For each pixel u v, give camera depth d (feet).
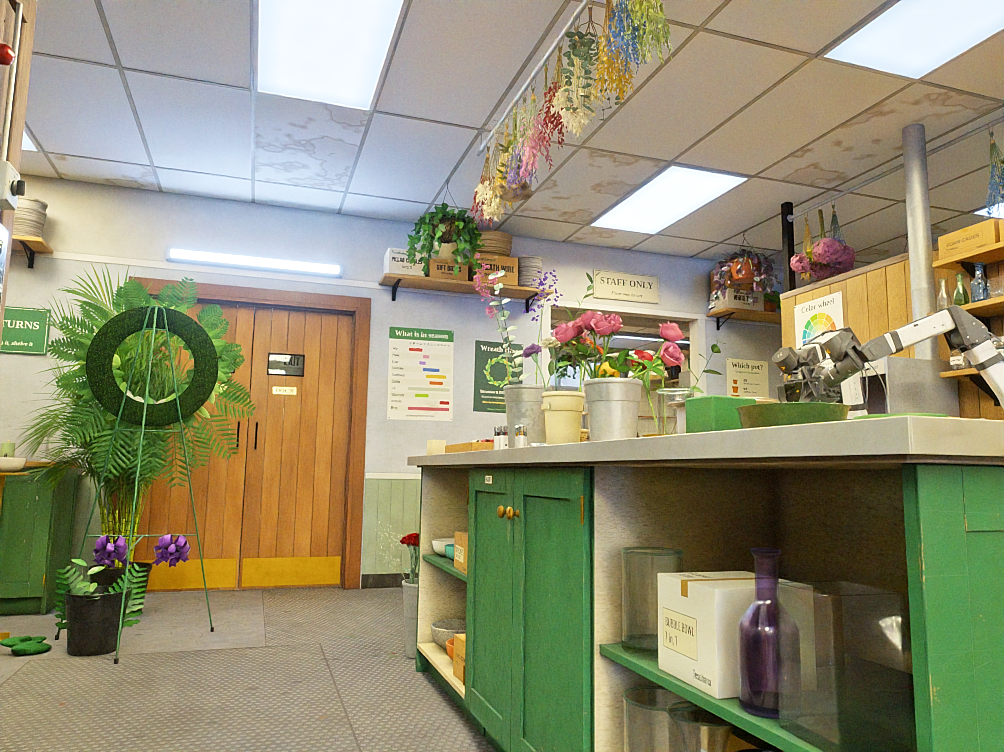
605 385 5.361
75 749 7.045
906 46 10.599
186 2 9.903
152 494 16.096
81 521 15.371
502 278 18.083
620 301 20.171
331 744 7.277
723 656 3.829
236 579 16.438
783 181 15.545
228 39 10.741
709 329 20.992
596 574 5.035
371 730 7.734
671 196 16.430
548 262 19.604
